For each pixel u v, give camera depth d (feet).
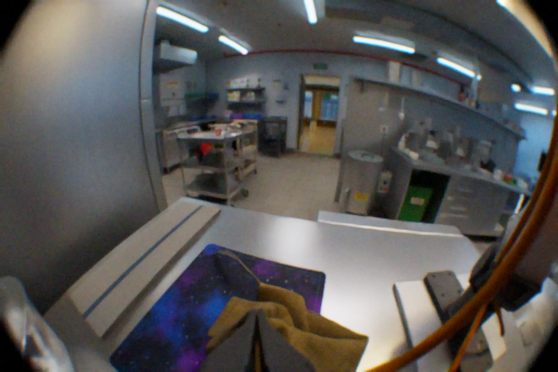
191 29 7.335
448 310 0.458
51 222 0.504
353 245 1.051
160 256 0.831
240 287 0.758
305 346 0.462
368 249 1.010
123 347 0.352
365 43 8.904
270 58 13.515
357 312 0.637
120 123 0.990
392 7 3.858
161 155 10.076
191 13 5.550
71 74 0.476
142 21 0.809
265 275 0.835
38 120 0.347
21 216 0.274
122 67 0.846
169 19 5.551
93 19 0.415
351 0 4.205
